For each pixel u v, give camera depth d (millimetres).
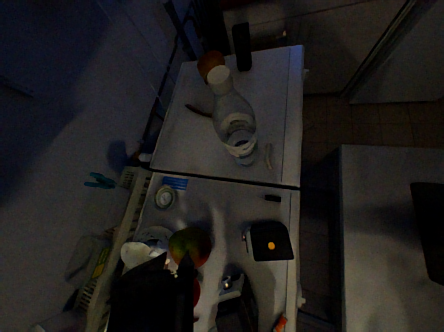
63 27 352
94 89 425
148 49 591
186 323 148
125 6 488
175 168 522
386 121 1133
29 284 338
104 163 471
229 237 403
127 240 479
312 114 1299
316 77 1136
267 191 412
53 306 383
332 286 933
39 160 335
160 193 495
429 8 626
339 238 324
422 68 854
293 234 365
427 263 261
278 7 775
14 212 308
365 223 304
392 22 792
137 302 138
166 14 667
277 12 796
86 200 432
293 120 455
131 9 508
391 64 860
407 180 306
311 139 1248
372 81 983
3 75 273
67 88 369
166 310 137
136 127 572
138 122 578
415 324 246
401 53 798
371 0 699
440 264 252
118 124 503
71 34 367
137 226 488
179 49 779
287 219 378
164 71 688
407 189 302
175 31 735
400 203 298
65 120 371
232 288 294
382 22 765
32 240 337
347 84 1258
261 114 493
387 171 320
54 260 376
